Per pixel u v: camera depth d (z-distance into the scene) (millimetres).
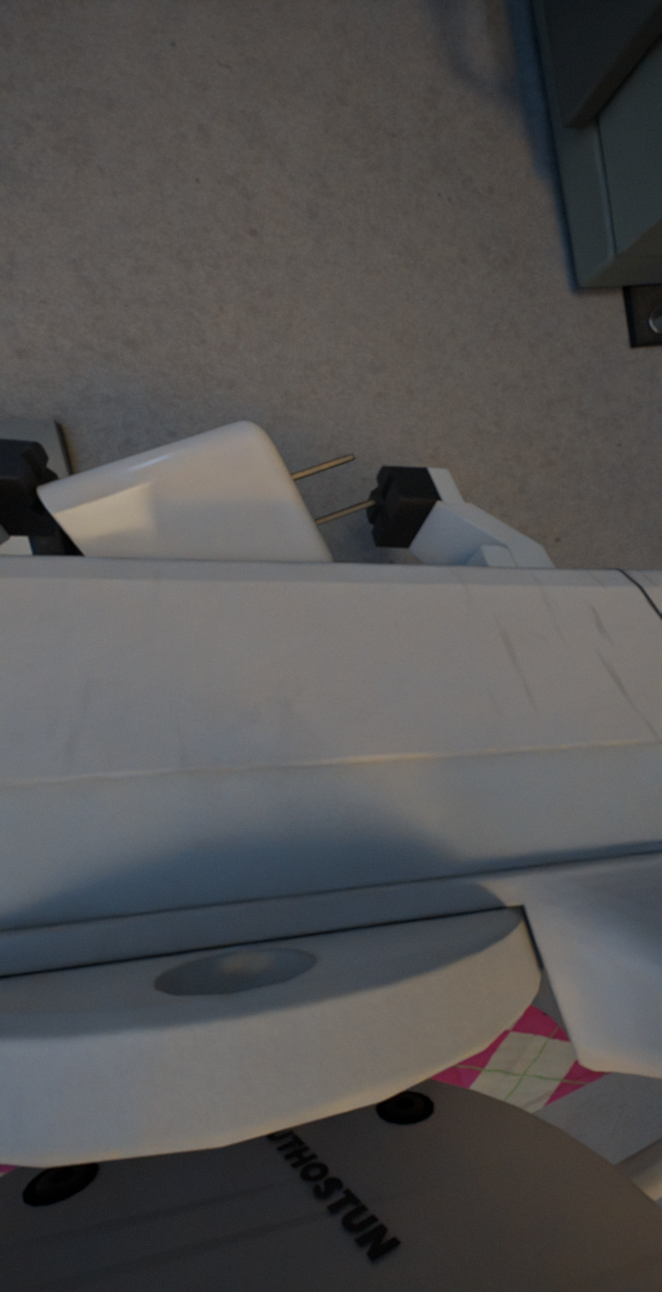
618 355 187
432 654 58
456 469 178
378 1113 59
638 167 142
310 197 150
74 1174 52
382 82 149
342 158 150
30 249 134
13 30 125
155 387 148
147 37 132
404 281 161
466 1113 57
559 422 186
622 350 187
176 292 145
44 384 140
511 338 175
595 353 185
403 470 98
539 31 153
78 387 142
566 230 173
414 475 97
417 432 172
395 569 67
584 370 185
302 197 149
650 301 183
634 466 198
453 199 161
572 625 65
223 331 150
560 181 170
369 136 151
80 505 82
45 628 52
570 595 69
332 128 148
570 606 68
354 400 164
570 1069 251
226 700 50
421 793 50
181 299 145
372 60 148
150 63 134
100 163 134
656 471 201
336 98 147
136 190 138
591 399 188
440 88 154
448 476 99
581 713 57
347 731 50
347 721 51
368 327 161
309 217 151
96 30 129
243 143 143
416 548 106
